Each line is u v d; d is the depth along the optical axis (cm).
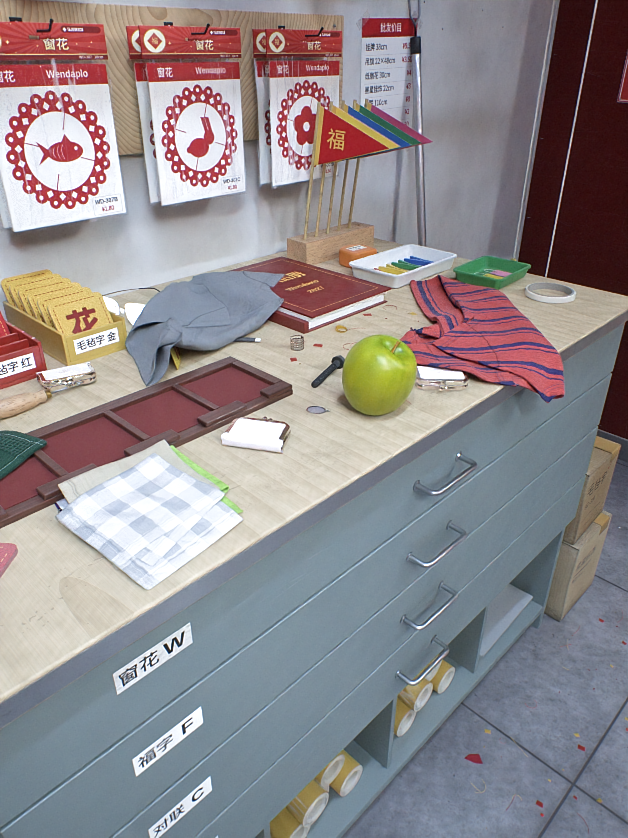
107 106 99.0
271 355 96.5
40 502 63.9
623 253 202.3
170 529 59.6
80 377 86.8
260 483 68.0
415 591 94.3
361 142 123.4
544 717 139.7
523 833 119.0
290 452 73.3
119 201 105.8
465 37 166.6
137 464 66.8
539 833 119.0
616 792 125.6
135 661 56.1
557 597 160.5
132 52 102.4
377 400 76.6
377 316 110.6
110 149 101.7
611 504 205.1
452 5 158.8
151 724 60.9
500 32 176.5
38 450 70.9
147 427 76.4
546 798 124.6
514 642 149.5
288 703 78.6
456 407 82.5
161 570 56.2
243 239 137.6
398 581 88.9
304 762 87.7
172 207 122.6
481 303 109.3
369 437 76.1
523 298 118.6
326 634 79.4
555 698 143.8
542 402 104.2
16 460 68.9
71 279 113.2
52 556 58.2
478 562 109.0
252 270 125.2
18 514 62.4
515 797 124.7
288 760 84.0
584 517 151.0
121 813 62.4
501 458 100.1
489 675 149.0
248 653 68.5
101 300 97.3
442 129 173.2
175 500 62.6
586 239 208.9
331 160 127.2
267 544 61.7
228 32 109.2
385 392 75.8
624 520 198.1
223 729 70.2
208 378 87.8
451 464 88.0
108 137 100.8
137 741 60.3
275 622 70.2
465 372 88.1
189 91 107.9
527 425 103.1
